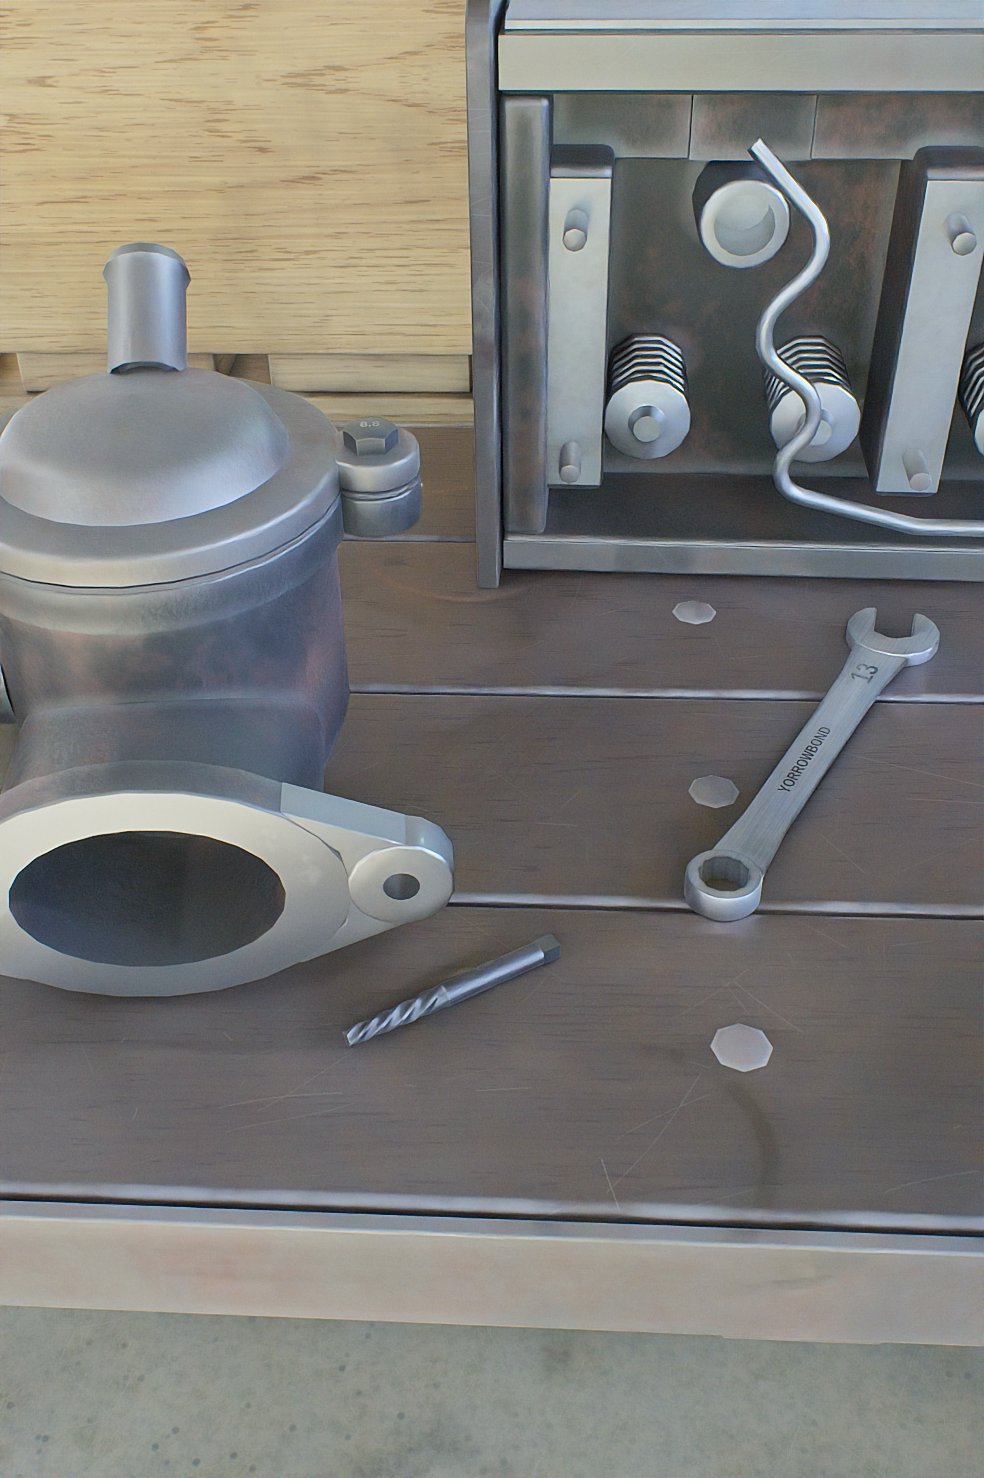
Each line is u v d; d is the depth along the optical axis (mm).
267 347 704
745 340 554
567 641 523
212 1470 570
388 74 625
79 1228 343
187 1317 621
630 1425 581
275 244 673
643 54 443
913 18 433
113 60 628
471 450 641
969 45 434
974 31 433
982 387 524
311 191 657
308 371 716
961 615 531
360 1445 577
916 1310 344
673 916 413
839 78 443
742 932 408
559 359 514
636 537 549
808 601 541
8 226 675
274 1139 356
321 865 365
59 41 624
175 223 670
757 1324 352
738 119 482
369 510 396
